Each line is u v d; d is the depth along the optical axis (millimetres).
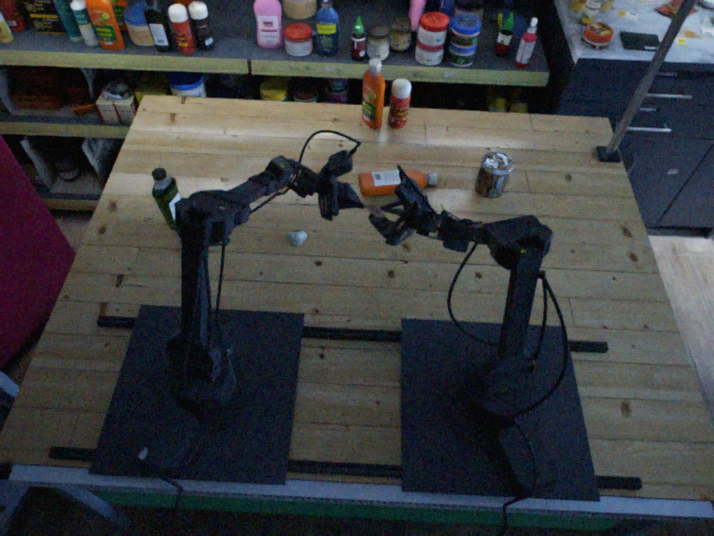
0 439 1122
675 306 2262
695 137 1985
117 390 1162
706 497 1090
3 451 1109
